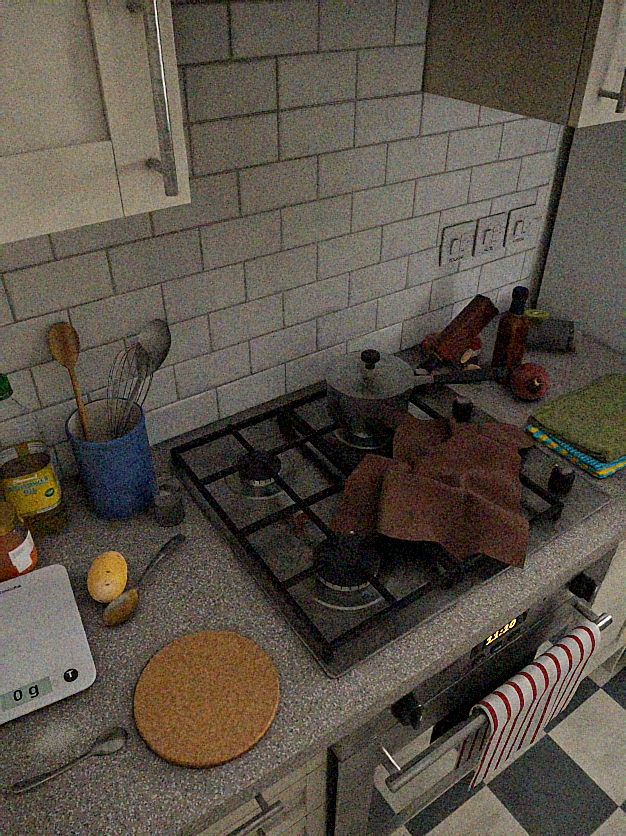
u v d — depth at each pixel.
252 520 1.017
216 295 1.086
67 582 0.902
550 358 1.419
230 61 0.898
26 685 0.774
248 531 0.959
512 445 1.096
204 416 1.207
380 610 0.880
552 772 1.566
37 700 0.759
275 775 0.726
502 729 0.994
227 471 1.050
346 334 1.312
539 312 1.516
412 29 1.035
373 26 0.993
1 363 0.931
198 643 0.831
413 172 1.194
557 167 1.431
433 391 1.304
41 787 0.694
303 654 0.832
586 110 0.888
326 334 1.279
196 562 0.956
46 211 0.553
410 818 1.342
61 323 0.949
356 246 1.207
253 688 0.781
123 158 0.567
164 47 0.538
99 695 0.784
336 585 0.890
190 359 1.125
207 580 0.929
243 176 1.001
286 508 0.992
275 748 0.733
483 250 1.407
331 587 0.901
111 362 1.036
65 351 0.961
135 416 0.980
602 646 1.577
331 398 1.128
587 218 1.400
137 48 0.526
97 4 0.493
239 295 1.113
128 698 0.781
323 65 0.981
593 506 1.039
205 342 1.122
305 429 1.151
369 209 1.179
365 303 1.299
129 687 0.793
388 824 1.173
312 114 1.013
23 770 0.708
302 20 0.924
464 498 1.008
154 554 0.968
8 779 0.700
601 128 1.299
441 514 0.987
